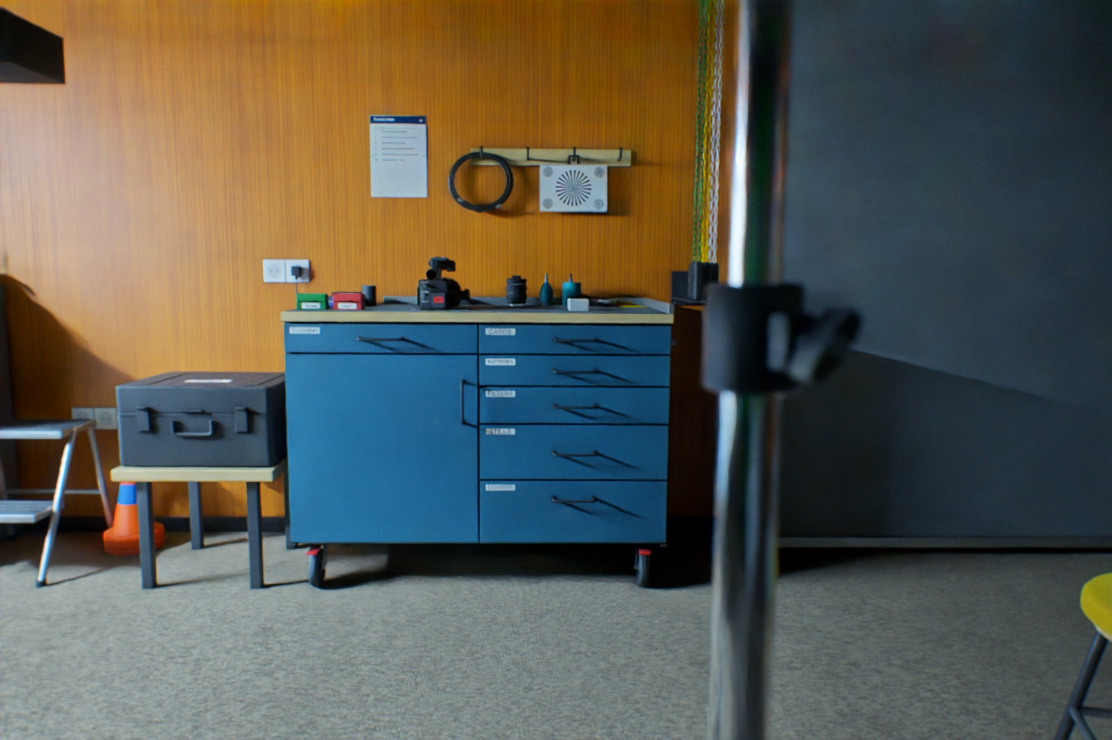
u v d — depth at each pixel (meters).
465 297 2.574
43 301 2.986
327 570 2.708
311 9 2.883
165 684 1.958
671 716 1.834
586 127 2.953
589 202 2.949
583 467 2.493
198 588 2.547
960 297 2.772
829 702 1.899
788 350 0.403
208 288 2.994
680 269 3.023
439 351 2.440
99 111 2.909
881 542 2.863
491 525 2.509
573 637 2.226
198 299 2.998
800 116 2.686
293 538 2.500
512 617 2.351
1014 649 2.175
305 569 2.715
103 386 3.029
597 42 2.918
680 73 2.937
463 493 2.494
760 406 0.427
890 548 2.967
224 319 3.009
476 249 2.998
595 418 2.475
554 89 2.934
